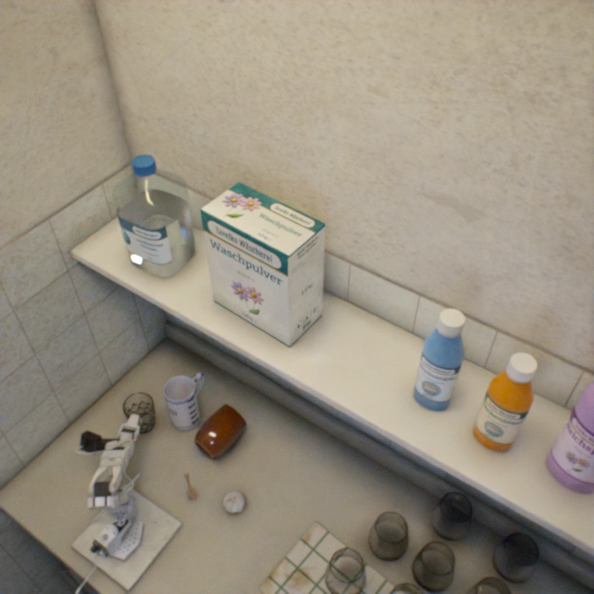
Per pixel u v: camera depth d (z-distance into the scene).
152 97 1.262
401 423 1.076
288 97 1.050
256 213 1.095
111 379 1.731
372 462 1.575
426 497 1.510
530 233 0.933
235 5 0.997
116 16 1.178
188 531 1.458
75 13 1.166
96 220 1.426
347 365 1.163
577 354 1.022
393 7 0.843
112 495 1.273
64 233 1.362
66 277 1.423
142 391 1.731
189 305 1.272
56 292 1.416
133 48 1.205
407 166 0.991
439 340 0.975
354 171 1.064
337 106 1.000
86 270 1.468
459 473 1.016
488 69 0.818
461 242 1.021
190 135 1.265
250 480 1.545
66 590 2.009
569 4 0.715
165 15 1.101
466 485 1.442
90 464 1.579
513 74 0.802
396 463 1.524
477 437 1.044
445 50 0.836
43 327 1.429
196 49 1.107
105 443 1.442
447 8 0.800
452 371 1.005
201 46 1.096
